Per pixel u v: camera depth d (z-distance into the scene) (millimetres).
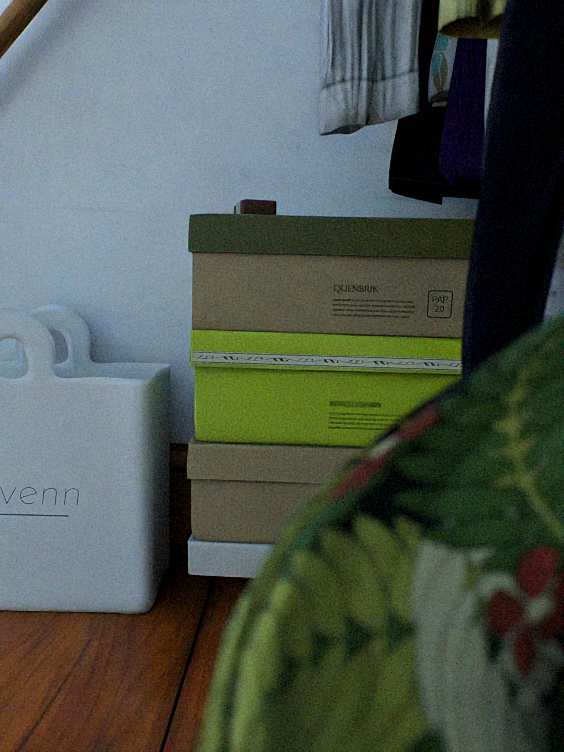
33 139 845
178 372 883
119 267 865
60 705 590
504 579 197
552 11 398
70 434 724
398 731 169
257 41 818
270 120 832
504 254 406
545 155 398
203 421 664
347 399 656
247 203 653
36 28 825
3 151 848
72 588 749
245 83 826
